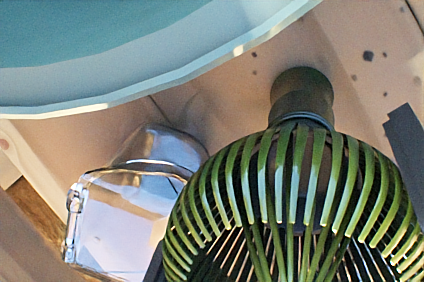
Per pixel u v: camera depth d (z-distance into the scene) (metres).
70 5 0.133
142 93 0.084
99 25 0.109
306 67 0.178
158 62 0.086
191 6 0.087
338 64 0.179
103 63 0.089
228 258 0.116
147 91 0.084
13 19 0.122
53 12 0.127
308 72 0.175
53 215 0.461
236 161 0.117
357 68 0.178
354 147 0.079
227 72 0.191
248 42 0.075
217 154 0.090
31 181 0.243
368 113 0.185
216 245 0.115
